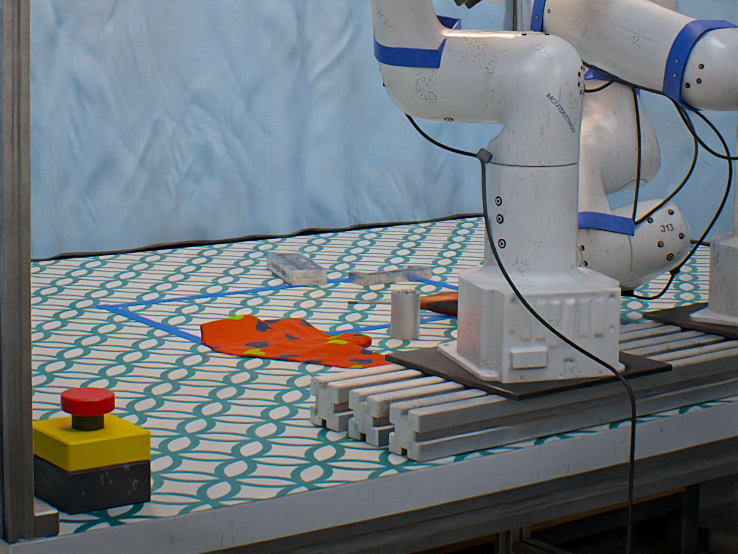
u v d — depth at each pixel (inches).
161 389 68.48
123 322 79.93
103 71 96.10
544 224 63.84
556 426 62.50
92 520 52.96
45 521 51.34
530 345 62.32
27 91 50.57
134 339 76.69
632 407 60.89
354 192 105.60
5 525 50.85
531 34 64.73
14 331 50.60
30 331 50.86
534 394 61.13
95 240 96.12
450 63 64.67
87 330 78.21
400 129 106.75
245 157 101.34
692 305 74.85
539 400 62.01
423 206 107.45
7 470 50.63
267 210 102.12
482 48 64.57
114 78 96.41
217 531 54.50
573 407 63.28
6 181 50.31
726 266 71.40
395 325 77.25
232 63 100.42
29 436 50.94
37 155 93.70
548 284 63.60
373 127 106.15
